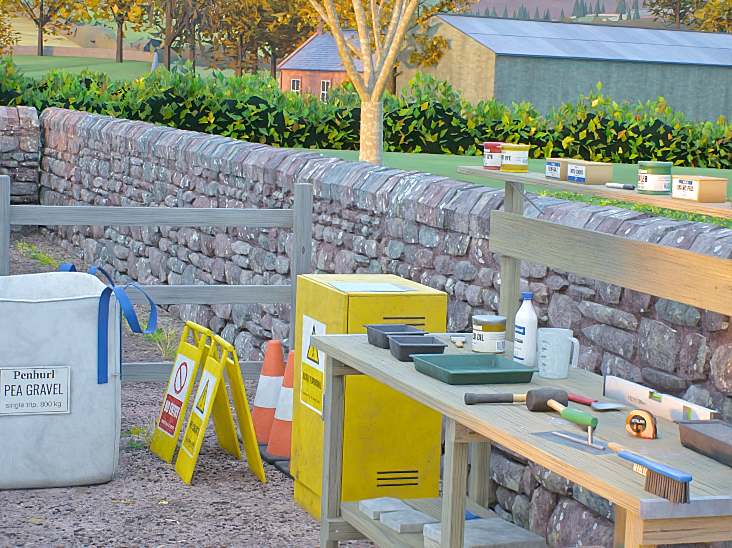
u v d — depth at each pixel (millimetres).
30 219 8390
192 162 12679
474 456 6469
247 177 11335
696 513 4036
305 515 7286
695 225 6247
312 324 7203
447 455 5202
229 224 8705
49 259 16372
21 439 7472
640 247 5404
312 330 7203
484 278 7682
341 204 9588
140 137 14380
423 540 5897
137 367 8638
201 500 7473
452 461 5165
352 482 6927
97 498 7425
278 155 10881
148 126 14483
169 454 8142
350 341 6219
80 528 6925
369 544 6871
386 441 6954
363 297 6854
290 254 10375
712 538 4105
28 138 18734
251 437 7817
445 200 8185
